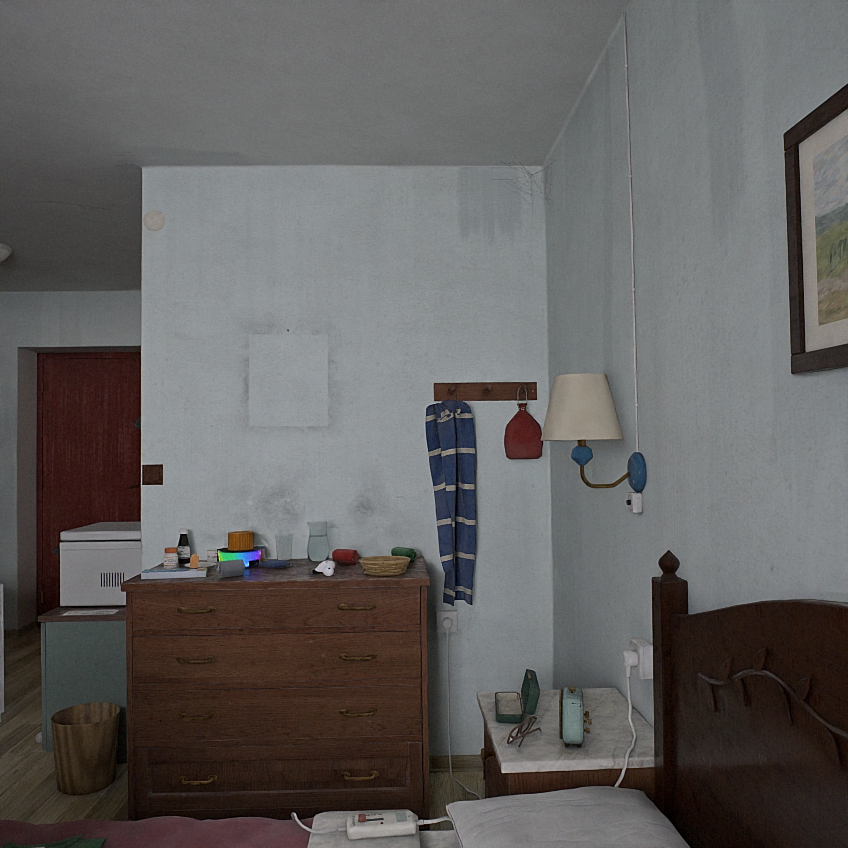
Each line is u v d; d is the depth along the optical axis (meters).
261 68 2.136
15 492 4.955
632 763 1.542
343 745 2.343
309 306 2.860
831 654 0.928
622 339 1.956
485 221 2.904
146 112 2.397
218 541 2.815
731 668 1.211
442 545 2.728
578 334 2.413
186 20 1.885
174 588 2.320
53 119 2.431
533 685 1.774
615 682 2.047
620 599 1.999
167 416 2.824
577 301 2.420
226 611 2.342
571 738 1.595
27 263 4.264
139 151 2.709
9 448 4.962
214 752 2.325
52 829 1.410
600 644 2.196
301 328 2.856
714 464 1.406
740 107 1.272
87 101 2.310
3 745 3.073
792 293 1.078
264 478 2.830
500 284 2.898
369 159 2.827
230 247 2.857
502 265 2.901
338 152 2.755
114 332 5.022
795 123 1.097
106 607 3.040
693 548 1.509
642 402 1.808
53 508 5.224
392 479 2.852
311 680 2.346
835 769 0.918
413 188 2.897
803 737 0.993
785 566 1.150
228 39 1.979
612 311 2.040
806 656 0.986
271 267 2.860
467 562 2.794
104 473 5.248
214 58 2.075
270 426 2.838
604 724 1.736
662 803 1.483
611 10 1.867
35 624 5.149
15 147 2.643
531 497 2.872
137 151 2.708
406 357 2.871
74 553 3.043
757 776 1.121
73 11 1.831
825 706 0.941
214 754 2.325
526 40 2.008
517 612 2.853
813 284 1.035
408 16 1.888
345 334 2.862
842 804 0.903
